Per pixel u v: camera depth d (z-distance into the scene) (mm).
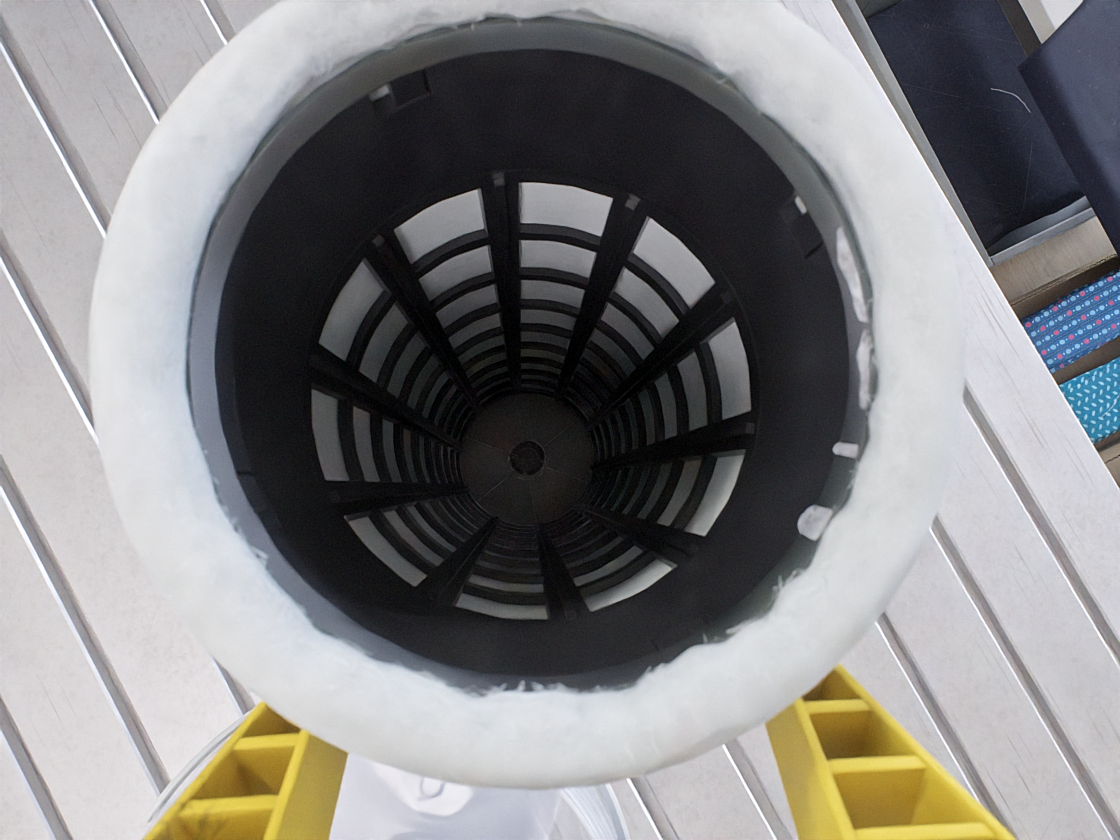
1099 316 1077
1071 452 510
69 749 462
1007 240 1097
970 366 511
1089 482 509
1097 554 506
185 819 107
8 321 480
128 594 471
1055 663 498
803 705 116
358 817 464
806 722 113
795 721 116
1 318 480
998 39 1039
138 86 497
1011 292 1112
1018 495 518
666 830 489
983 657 496
